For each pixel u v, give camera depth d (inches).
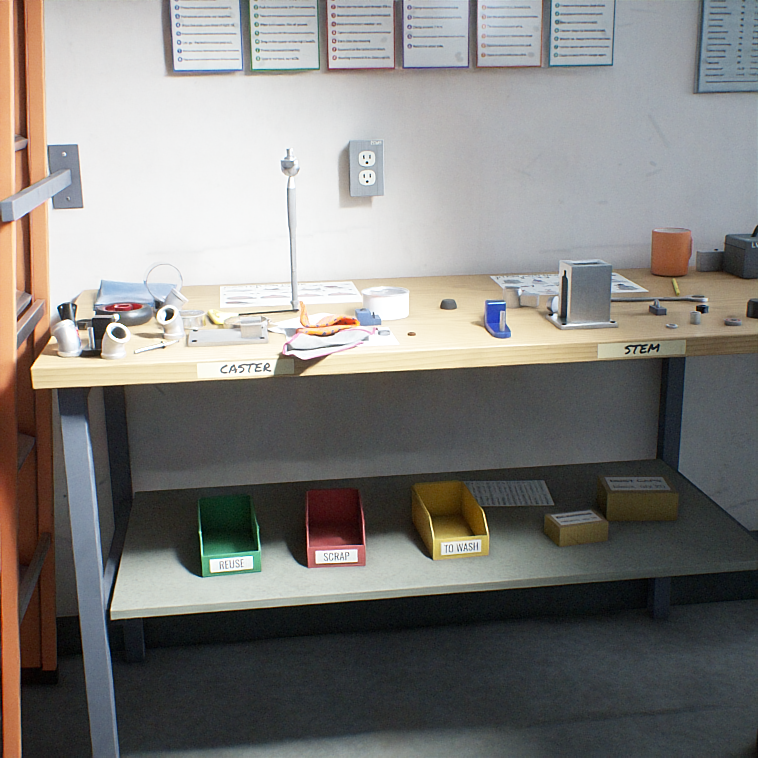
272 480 93.91
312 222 88.45
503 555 76.60
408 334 69.41
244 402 91.69
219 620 96.64
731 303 77.80
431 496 82.73
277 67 83.89
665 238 87.62
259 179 86.94
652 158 91.01
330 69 84.49
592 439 97.12
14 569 70.32
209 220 87.25
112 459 88.96
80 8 81.72
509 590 99.92
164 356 65.04
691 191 92.25
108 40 82.60
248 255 88.44
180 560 76.57
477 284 86.51
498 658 93.95
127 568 75.43
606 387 95.97
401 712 86.12
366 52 84.52
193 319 71.85
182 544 79.24
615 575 73.89
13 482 69.07
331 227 88.78
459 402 94.40
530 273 91.06
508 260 91.62
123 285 83.13
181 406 91.02
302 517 83.83
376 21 84.00
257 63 83.60
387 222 89.31
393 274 90.55
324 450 93.84
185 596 71.17
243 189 86.97
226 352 65.78
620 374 95.82
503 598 100.05
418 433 94.64
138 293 82.50
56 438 90.25
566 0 85.59
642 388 96.48
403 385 93.27
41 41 74.67
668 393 94.37
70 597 94.17
